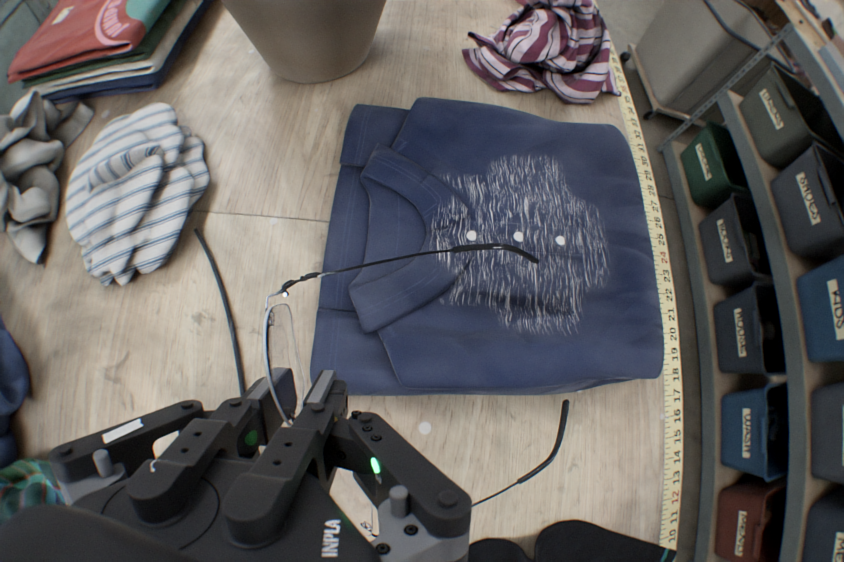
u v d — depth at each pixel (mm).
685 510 1146
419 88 428
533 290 348
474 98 438
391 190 361
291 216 346
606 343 317
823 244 843
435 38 466
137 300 287
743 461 1012
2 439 174
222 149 354
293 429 93
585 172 393
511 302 342
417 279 333
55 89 299
